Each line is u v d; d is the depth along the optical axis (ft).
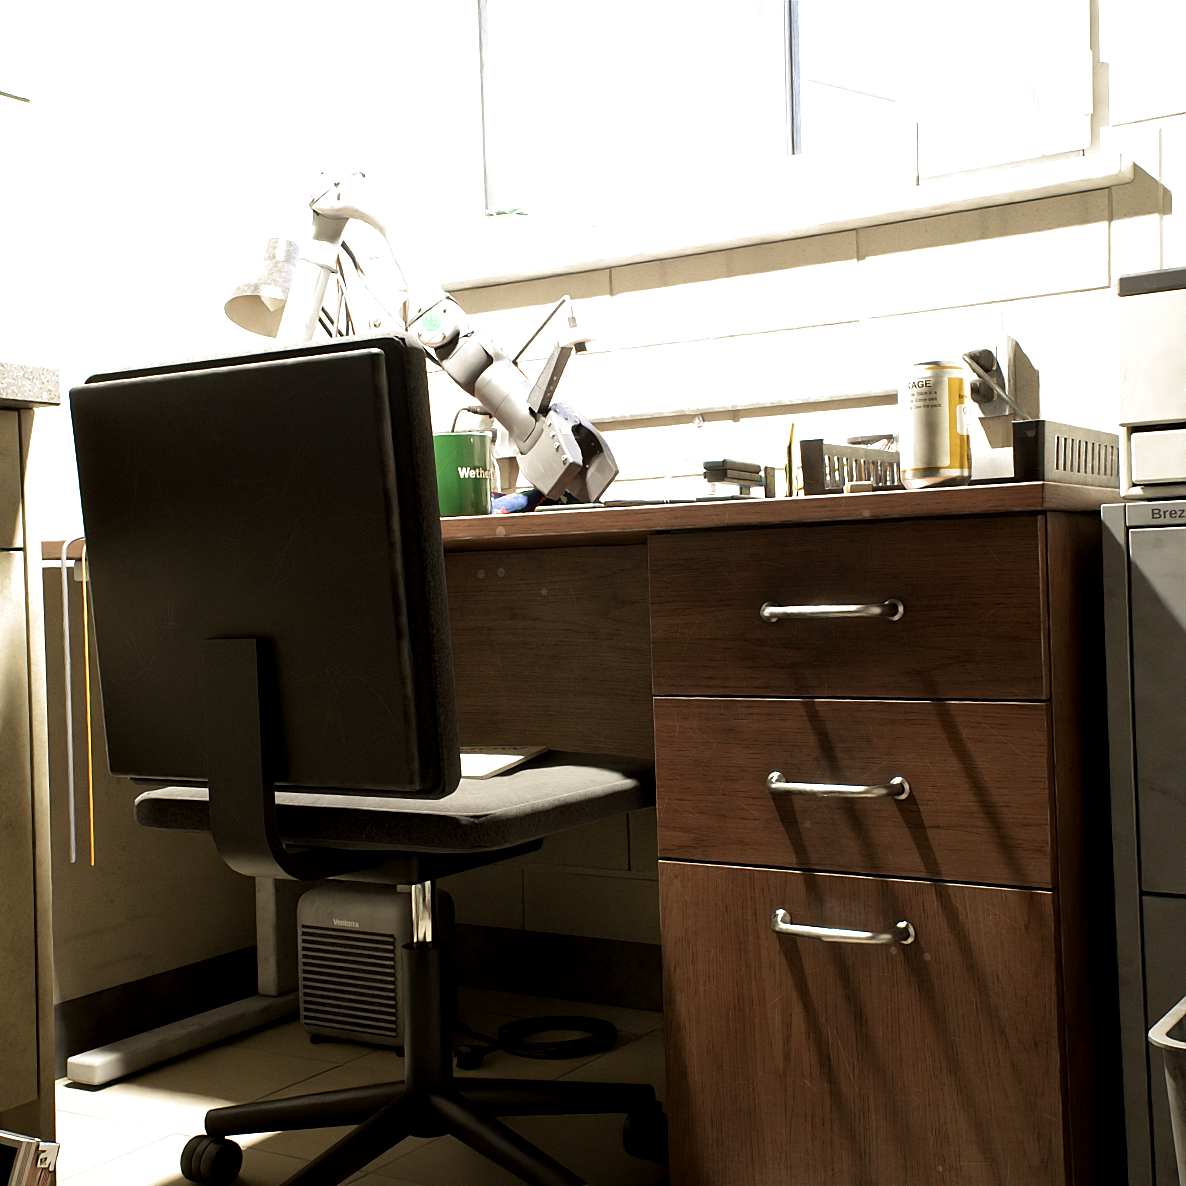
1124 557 4.997
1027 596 4.890
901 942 5.120
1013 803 4.928
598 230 8.607
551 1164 5.343
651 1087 6.190
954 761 5.022
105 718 5.494
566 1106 6.029
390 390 4.808
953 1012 5.046
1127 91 6.960
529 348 8.606
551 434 6.647
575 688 7.792
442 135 9.077
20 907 5.513
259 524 5.031
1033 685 4.887
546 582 7.867
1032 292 7.181
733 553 5.410
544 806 5.188
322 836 5.239
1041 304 7.176
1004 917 4.953
